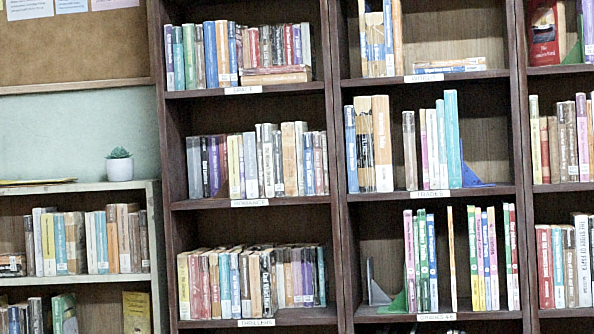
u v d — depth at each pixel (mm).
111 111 3217
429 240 2814
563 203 3010
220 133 3160
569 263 2752
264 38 3011
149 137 3200
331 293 3121
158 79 2890
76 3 3207
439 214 3066
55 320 3097
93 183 3080
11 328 3120
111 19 3193
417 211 2813
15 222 3268
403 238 3084
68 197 3239
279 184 2869
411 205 3077
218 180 3052
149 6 3165
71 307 3179
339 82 2813
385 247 3093
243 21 3139
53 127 3247
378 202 3092
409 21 3063
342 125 2816
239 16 3141
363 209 3100
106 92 3217
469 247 2870
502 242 3040
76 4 3207
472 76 2760
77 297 3244
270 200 2853
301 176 2865
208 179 3053
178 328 2903
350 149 2828
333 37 2812
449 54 3048
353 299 2859
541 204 3020
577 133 2749
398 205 3083
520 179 2747
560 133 2747
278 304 2981
